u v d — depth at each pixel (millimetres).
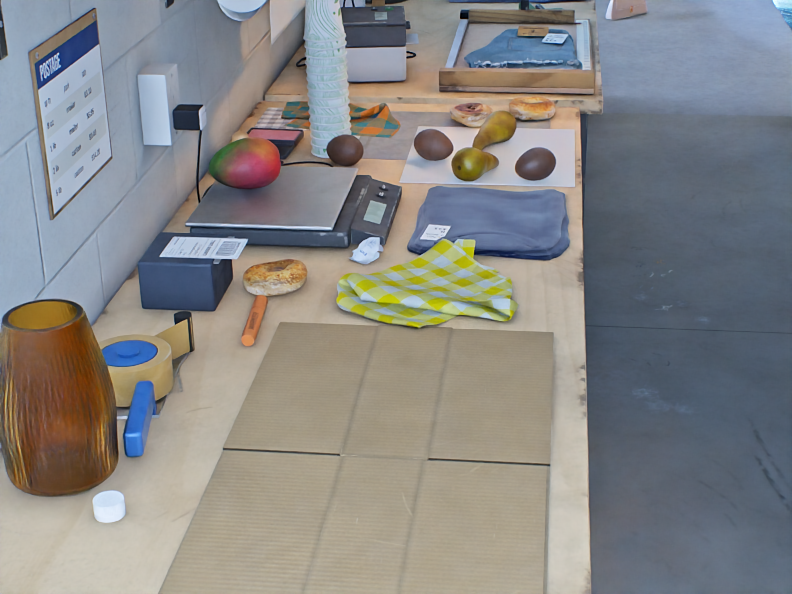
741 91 6150
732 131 5604
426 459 1538
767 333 3862
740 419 3414
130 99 2048
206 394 1704
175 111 2108
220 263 1950
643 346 3800
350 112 2790
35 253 1692
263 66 2969
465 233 2144
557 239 2119
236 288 2005
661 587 2785
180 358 1788
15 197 1622
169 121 2100
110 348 1707
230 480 1503
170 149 2271
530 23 3486
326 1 2433
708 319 3954
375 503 1456
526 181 2408
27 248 1665
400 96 2934
